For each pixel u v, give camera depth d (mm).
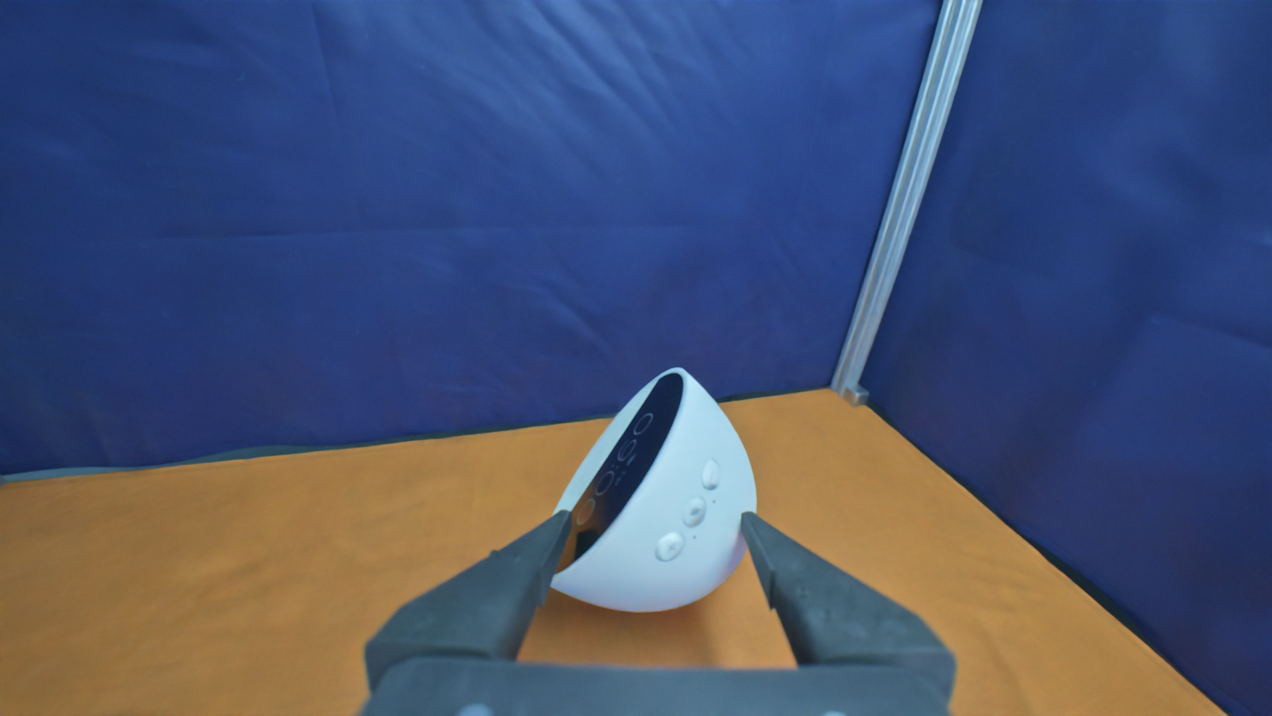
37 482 252
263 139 212
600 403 373
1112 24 198
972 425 308
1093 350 228
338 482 284
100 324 228
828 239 358
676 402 157
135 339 241
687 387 158
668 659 197
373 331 285
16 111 173
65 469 525
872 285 376
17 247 195
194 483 269
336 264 256
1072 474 240
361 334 283
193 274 238
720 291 353
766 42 263
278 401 291
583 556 129
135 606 191
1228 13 158
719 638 207
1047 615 217
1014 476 277
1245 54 155
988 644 204
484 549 247
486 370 327
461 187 258
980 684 186
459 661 73
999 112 271
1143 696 177
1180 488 194
